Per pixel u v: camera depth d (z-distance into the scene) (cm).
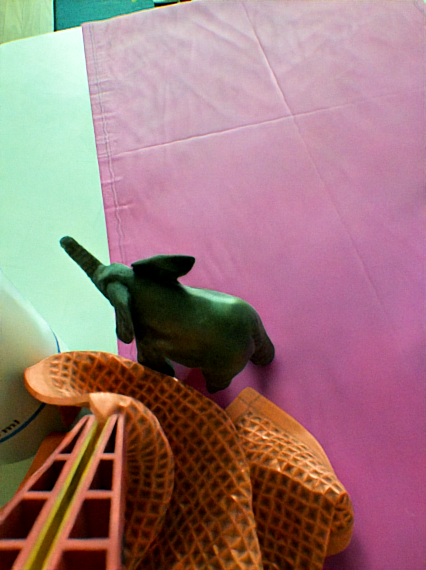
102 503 11.5
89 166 41.0
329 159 38.2
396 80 42.7
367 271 31.9
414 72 43.0
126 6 204.1
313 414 27.1
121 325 23.4
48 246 36.5
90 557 10.0
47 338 25.0
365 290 31.2
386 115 40.3
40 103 46.9
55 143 43.2
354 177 36.8
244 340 22.7
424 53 44.4
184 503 23.5
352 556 23.2
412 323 29.6
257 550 20.9
